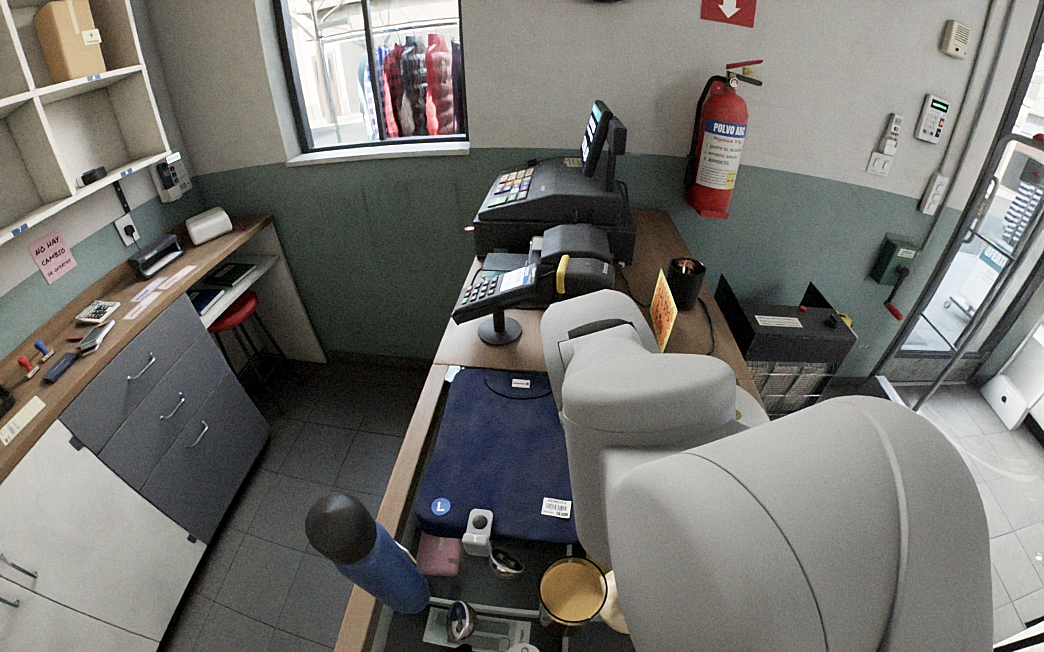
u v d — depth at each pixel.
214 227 1.259
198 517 1.028
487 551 0.415
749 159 1.168
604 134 0.850
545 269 0.803
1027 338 1.288
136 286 1.011
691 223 1.347
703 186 1.109
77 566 0.547
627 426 0.109
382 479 1.449
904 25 0.763
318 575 1.108
